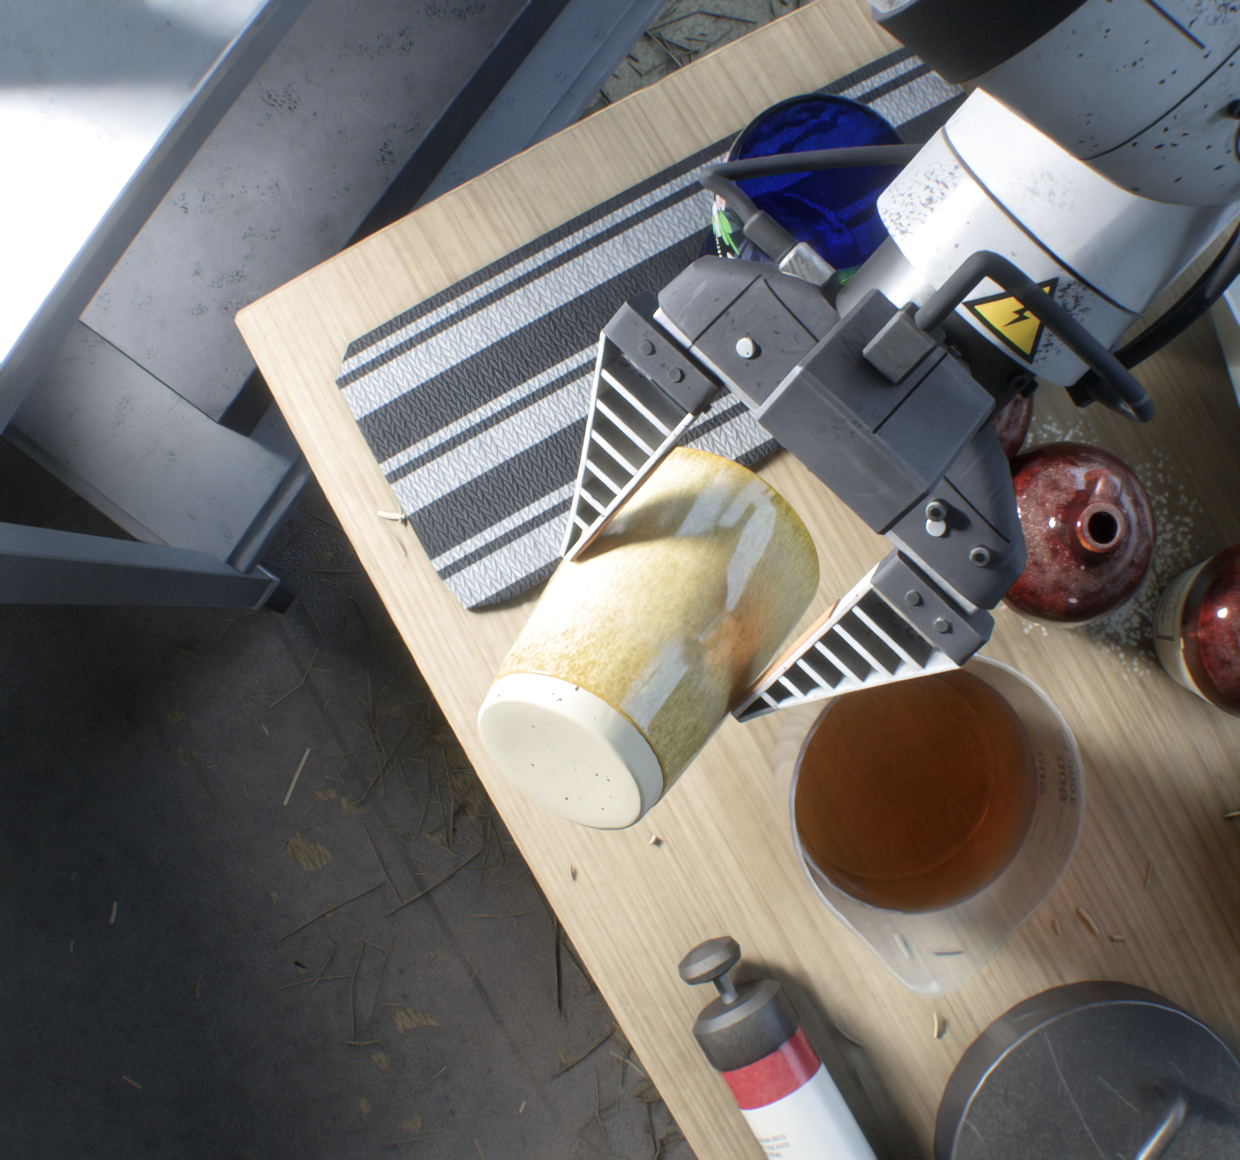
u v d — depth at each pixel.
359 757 1.517
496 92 1.305
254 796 1.515
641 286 0.683
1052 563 0.590
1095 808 0.679
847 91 0.686
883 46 0.691
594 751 0.453
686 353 0.447
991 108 0.376
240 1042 1.506
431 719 1.517
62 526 1.525
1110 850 0.678
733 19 1.541
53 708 1.518
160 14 0.650
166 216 1.210
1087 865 0.678
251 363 1.205
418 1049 1.506
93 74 0.649
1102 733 0.680
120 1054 1.505
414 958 1.509
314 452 0.685
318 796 1.514
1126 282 0.375
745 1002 0.638
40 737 1.517
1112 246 0.367
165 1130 1.503
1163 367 0.686
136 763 1.516
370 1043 1.506
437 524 0.679
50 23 0.650
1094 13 0.234
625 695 0.452
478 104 1.281
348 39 1.215
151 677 1.519
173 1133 1.502
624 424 0.460
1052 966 0.676
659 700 0.457
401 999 1.508
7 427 1.319
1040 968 0.676
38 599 0.873
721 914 0.677
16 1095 1.504
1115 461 0.602
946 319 0.394
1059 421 0.685
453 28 1.215
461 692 0.681
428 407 0.681
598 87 1.347
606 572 0.477
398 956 1.510
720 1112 0.674
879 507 0.351
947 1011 0.676
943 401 0.356
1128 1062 0.634
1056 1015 0.637
